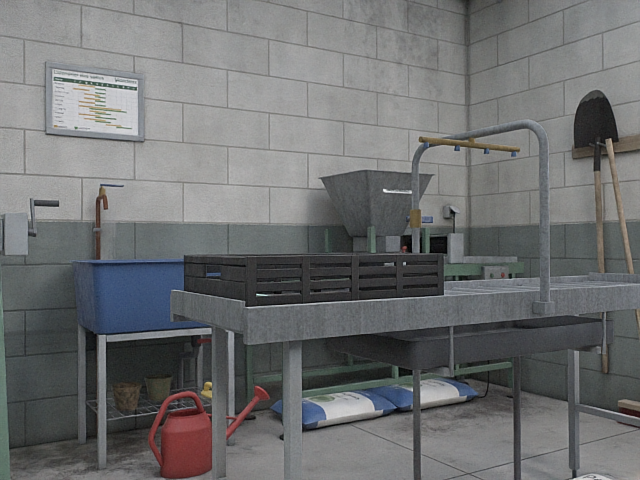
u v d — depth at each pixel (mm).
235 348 3512
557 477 2527
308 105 3767
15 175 2945
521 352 1722
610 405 3515
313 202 3780
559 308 1749
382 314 1433
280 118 3669
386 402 3432
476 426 3247
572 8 3717
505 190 4150
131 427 3213
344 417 3274
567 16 3746
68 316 3061
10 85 2937
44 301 3006
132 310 2706
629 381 3420
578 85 3684
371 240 3313
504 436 3074
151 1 3283
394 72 4104
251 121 3573
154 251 3281
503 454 2809
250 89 3571
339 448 2905
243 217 3543
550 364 3853
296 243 3718
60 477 2557
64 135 3058
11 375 2930
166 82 3321
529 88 3984
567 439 3021
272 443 2984
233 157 3515
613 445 2927
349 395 3459
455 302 1549
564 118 3765
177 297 1598
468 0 4431
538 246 3927
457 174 4384
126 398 2802
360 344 1711
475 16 4374
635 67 3388
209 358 3433
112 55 3178
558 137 3801
